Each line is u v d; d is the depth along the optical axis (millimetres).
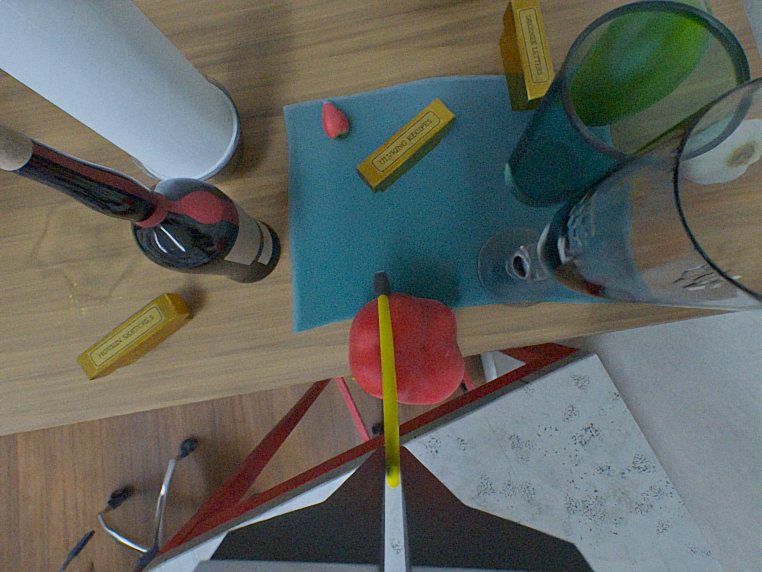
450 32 231
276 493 237
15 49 104
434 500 68
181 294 224
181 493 1090
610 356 438
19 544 1110
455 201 217
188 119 160
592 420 205
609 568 196
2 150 78
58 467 1128
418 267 214
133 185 112
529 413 208
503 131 220
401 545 205
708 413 312
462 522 59
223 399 1114
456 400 244
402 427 243
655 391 371
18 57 107
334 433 1075
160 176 192
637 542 196
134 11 127
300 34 239
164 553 229
